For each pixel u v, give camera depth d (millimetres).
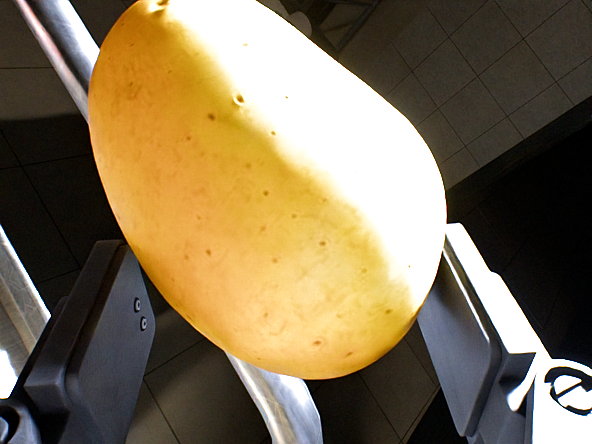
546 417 71
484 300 87
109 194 98
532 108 1728
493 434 85
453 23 1812
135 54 91
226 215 80
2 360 240
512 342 79
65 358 77
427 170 91
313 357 87
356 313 83
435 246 92
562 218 3533
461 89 1862
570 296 2860
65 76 203
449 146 1957
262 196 79
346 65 2143
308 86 86
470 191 1955
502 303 87
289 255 78
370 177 81
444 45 1855
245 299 81
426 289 94
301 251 78
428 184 90
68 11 210
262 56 88
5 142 1131
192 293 86
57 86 1304
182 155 83
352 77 96
